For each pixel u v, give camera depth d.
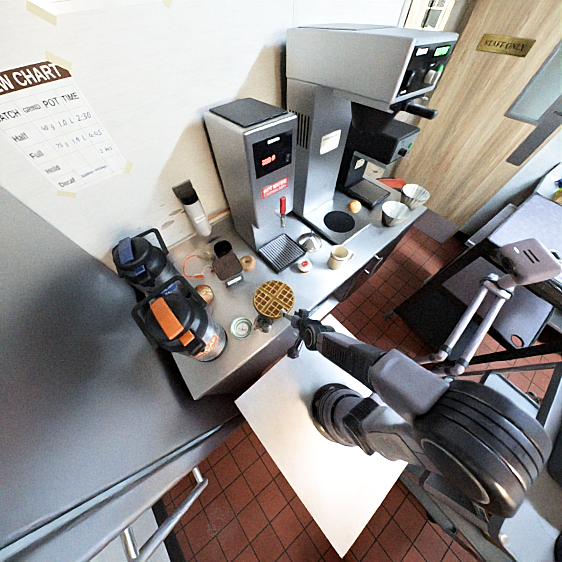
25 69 0.359
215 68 0.573
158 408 0.501
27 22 0.324
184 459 0.455
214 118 0.553
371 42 0.420
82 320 0.445
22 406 0.232
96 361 0.407
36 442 0.221
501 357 0.961
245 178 0.613
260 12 0.538
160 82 0.517
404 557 0.924
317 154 0.817
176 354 0.742
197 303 0.565
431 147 1.677
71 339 0.380
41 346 0.309
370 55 0.437
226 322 0.807
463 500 0.724
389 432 0.264
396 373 0.220
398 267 1.962
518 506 0.118
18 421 0.218
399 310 1.500
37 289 0.372
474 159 1.483
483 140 1.378
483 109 1.285
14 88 0.366
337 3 0.640
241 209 0.804
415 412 0.185
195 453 0.510
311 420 0.721
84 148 0.507
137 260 0.585
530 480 0.123
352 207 1.098
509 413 0.144
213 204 0.929
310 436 0.693
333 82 0.543
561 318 1.343
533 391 1.302
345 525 0.557
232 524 1.031
